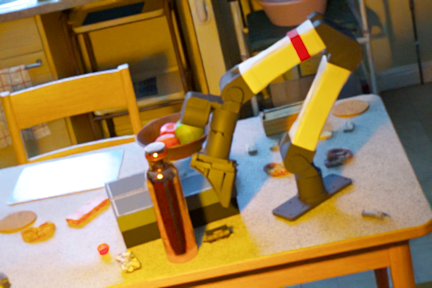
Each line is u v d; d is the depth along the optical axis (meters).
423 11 4.543
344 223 2.155
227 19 4.543
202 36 3.883
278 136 2.636
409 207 2.157
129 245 2.253
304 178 2.231
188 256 2.143
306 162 2.203
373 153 2.427
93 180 2.622
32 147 4.135
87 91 3.070
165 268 2.144
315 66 4.138
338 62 2.115
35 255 2.324
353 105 2.699
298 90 4.079
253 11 4.530
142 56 4.606
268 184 2.398
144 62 4.617
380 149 2.439
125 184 2.366
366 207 2.197
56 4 3.875
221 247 2.174
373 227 2.114
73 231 2.393
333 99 2.170
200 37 3.885
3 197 2.658
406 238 2.089
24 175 2.750
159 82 4.349
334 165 2.406
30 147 4.135
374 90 4.070
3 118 4.023
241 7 4.522
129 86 3.039
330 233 2.129
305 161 2.202
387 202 2.197
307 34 2.102
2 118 4.031
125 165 2.677
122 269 2.149
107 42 4.576
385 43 4.600
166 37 4.572
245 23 4.552
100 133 4.695
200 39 3.888
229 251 2.152
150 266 2.166
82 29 4.020
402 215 2.133
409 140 4.149
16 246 2.386
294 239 2.139
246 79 2.128
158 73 4.451
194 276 2.117
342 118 2.652
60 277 2.206
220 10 4.526
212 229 2.198
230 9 4.525
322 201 2.255
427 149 4.041
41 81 4.014
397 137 2.479
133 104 3.052
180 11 4.525
